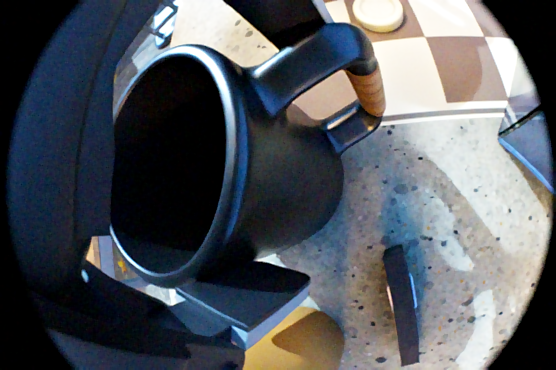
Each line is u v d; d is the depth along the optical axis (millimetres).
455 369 99
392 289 108
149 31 918
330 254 148
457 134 113
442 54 114
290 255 160
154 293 1399
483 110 104
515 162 94
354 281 140
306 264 155
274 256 165
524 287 83
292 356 89
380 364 126
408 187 128
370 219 138
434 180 121
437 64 116
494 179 102
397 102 130
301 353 94
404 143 129
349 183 144
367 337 133
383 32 131
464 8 100
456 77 111
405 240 127
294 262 158
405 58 126
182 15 232
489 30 93
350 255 142
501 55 91
